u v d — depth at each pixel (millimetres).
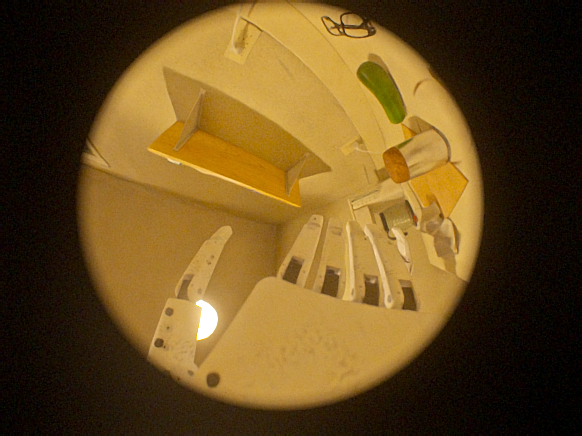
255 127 418
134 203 673
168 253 771
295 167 595
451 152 67
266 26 111
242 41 148
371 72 96
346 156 531
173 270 743
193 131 363
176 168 588
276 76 249
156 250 706
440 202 136
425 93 58
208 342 602
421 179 199
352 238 71
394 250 52
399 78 80
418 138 100
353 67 165
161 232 791
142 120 273
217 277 974
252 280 1181
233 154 461
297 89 285
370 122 322
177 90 231
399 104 115
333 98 297
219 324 755
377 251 60
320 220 104
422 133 96
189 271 53
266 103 331
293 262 56
